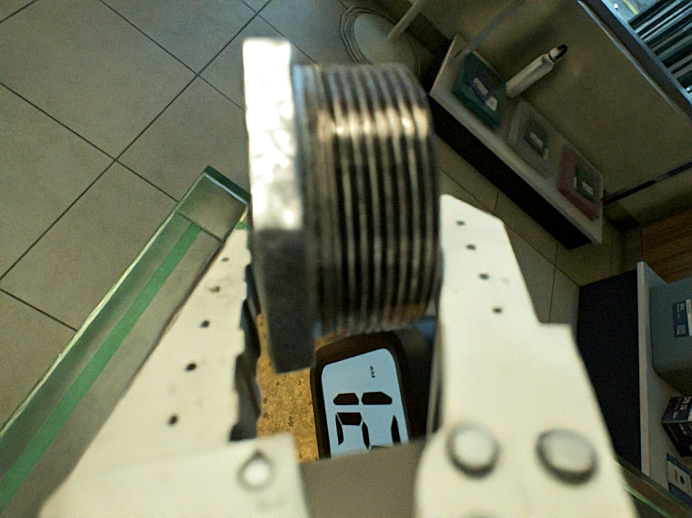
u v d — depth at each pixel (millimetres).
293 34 1655
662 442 1474
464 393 56
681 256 2134
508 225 1960
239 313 85
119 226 1098
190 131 1290
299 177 71
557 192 1956
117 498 52
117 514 51
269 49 78
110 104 1192
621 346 1740
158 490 53
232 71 1446
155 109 1256
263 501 51
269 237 68
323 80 86
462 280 87
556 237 2113
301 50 1649
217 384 72
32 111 1082
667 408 1550
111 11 1288
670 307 1675
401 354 157
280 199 70
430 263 83
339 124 77
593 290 2011
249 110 74
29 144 1054
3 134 1032
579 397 55
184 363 76
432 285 86
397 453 59
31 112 1080
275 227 68
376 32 1872
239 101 1420
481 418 54
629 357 1687
